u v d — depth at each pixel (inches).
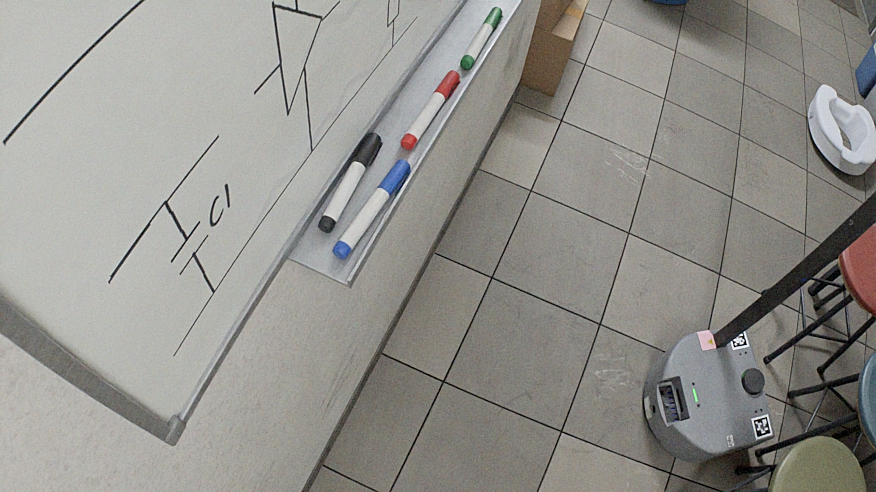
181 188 14.67
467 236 68.69
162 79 11.99
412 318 62.98
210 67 13.61
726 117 83.88
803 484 38.18
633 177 75.56
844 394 61.74
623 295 66.56
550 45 74.04
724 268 69.72
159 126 12.65
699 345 57.15
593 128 79.24
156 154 12.98
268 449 34.33
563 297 65.79
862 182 81.14
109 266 12.74
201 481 24.95
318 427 46.33
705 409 53.59
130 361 15.11
